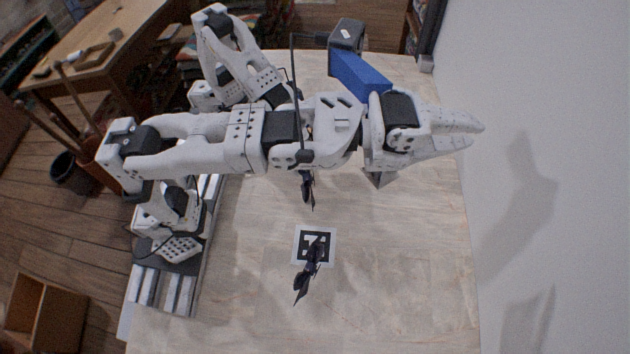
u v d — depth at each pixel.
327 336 0.373
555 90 0.240
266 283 0.418
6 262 1.224
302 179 0.520
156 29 1.404
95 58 1.068
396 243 0.449
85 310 1.122
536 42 0.263
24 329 0.858
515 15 0.298
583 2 0.172
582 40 0.186
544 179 0.263
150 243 0.405
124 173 0.211
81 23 1.430
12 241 1.317
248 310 0.394
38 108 2.146
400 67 0.703
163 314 0.384
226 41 0.384
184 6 1.653
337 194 0.501
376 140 0.182
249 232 0.465
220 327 0.378
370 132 0.200
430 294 0.400
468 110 0.477
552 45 0.235
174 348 0.356
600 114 0.176
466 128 0.192
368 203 0.490
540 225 0.264
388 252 0.441
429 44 0.657
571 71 0.210
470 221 0.452
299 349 0.363
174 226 0.320
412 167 0.529
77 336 1.020
